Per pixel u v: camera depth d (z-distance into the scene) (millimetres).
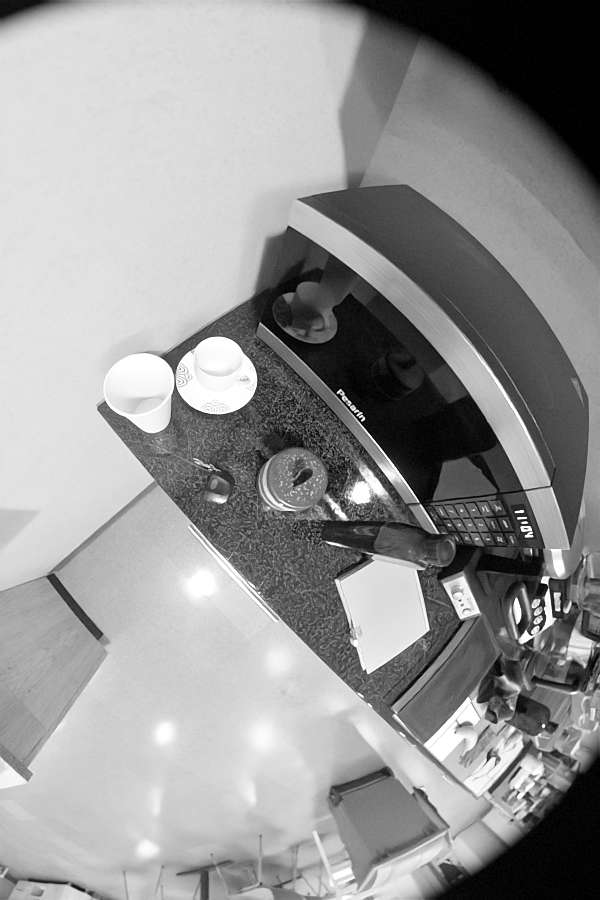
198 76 72
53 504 620
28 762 355
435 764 267
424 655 344
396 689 334
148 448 422
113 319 304
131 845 787
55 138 85
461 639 322
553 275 125
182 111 104
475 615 317
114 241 206
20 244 146
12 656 630
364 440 392
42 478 487
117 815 889
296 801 911
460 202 182
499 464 188
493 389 156
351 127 158
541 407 144
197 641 1185
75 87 53
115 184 149
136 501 1299
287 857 704
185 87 81
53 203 134
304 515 401
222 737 1064
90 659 940
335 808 759
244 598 1223
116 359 377
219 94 94
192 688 1133
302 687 1119
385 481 408
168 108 97
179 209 212
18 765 321
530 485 154
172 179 172
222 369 428
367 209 189
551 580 236
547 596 241
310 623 369
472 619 334
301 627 368
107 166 129
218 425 427
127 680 1142
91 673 872
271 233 332
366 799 693
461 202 181
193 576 1246
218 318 465
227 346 386
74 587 1236
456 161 127
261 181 222
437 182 185
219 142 149
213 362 425
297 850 701
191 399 420
